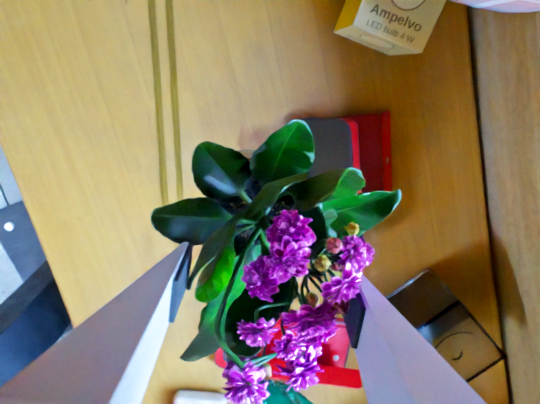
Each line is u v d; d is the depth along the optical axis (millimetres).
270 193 184
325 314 159
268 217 231
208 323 232
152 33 440
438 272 516
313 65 452
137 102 459
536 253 431
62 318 992
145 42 443
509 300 510
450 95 463
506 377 556
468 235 504
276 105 462
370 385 141
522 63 384
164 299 144
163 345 535
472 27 451
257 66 451
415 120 469
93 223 493
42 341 904
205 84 455
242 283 241
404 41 367
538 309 453
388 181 477
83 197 484
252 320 205
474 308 529
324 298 175
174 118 462
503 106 427
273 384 542
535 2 187
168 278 151
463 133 474
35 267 1309
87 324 119
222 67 451
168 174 479
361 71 455
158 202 487
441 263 513
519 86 395
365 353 151
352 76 456
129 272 509
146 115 462
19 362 825
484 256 512
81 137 467
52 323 953
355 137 405
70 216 490
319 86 458
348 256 163
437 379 119
